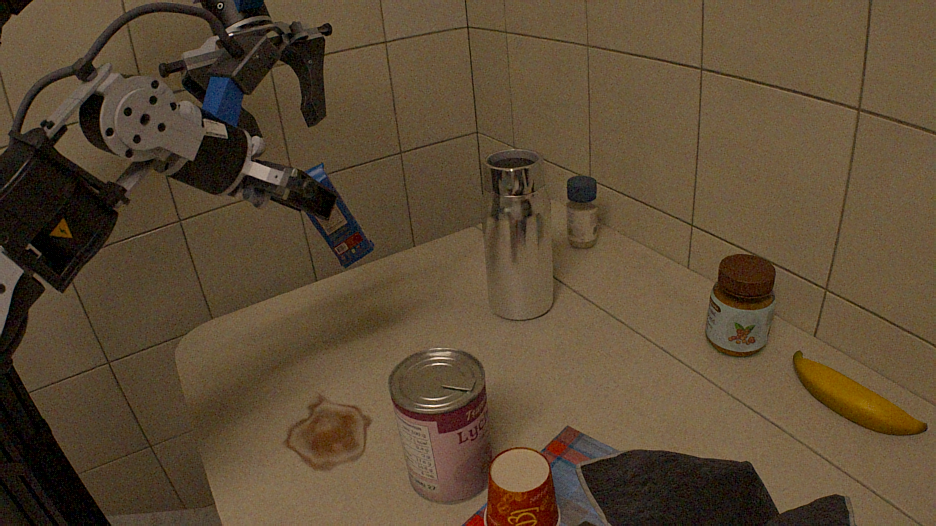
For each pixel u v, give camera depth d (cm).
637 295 73.8
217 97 42.4
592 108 84.6
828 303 60.3
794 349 61.6
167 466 107.2
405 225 115.1
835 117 52.8
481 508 48.3
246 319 76.9
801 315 64.1
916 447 46.9
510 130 105.1
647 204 81.7
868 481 45.0
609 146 84.3
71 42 73.1
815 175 57.1
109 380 95.0
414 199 113.9
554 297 75.2
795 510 41.6
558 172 97.1
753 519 41.7
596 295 74.7
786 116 57.8
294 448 56.3
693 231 75.5
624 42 74.5
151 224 89.9
